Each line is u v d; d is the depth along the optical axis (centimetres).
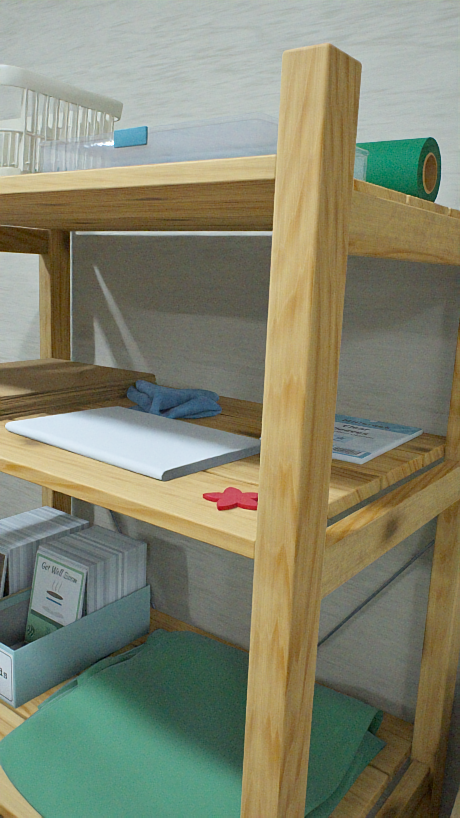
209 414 86.3
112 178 51.1
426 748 84.8
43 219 89.8
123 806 72.0
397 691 93.5
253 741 49.9
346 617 94.8
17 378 92.9
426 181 70.5
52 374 97.6
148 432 72.5
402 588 91.0
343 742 81.7
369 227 48.0
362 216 46.9
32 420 75.9
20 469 63.3
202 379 107.2
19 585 104.9
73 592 98.5
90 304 120.5
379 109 84.0
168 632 104.0
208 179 45.7
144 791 74.0
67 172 54.0
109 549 103.9
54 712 84.9
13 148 93.2
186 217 75.5
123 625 104.6
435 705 83.2
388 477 65.7
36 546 106.4
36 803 73.1
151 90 105.5
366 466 67.4
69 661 96.3
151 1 103.2
